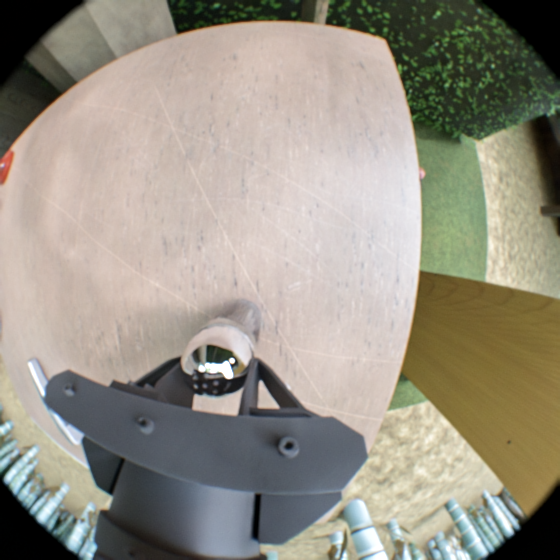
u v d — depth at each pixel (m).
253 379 0.095
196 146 0.163
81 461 0.248
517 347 0.295
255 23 0.131
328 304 0.185
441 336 0.641
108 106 0.145
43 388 0.177
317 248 0.178
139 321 0.185
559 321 0.164
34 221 0.161
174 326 0.186
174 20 0.220
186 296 0.182
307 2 0.175
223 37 0.136
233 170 0.167
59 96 0.309
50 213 0.163
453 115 0.622
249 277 0.180
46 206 0.160
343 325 0.188
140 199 0.168
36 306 0.181
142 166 0.163
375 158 0.167
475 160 0.869
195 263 0.178
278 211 0.173
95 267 0.176
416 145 0.869
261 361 0.109
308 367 0.193
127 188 0.166
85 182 0.161
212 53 0.141
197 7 0.190
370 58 0.144
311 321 0.187
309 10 0.205
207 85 0.151
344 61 0.147
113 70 0.130
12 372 0.210
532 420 0.145
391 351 0.193
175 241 0.175
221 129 0.161
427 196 0.911
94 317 0.184
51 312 0.182
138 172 0.164
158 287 0.180
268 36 0.138
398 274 0.182
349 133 0.163
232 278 0.180
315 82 0.153
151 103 0.151
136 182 0.165
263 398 0.198
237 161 0.166
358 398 0.200
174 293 0.181
